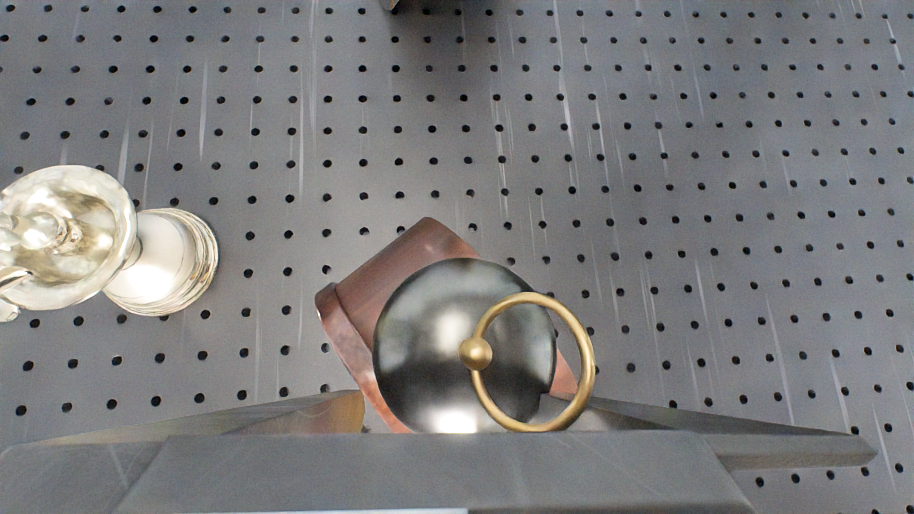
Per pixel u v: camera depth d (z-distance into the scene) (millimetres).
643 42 316
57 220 170
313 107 279
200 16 287
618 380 254
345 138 275
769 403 259
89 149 260
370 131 278
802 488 249
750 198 289
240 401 235
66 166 183
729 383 259
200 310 244
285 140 272
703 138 297
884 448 258
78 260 195
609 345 259
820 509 247
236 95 276
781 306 273
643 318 264
